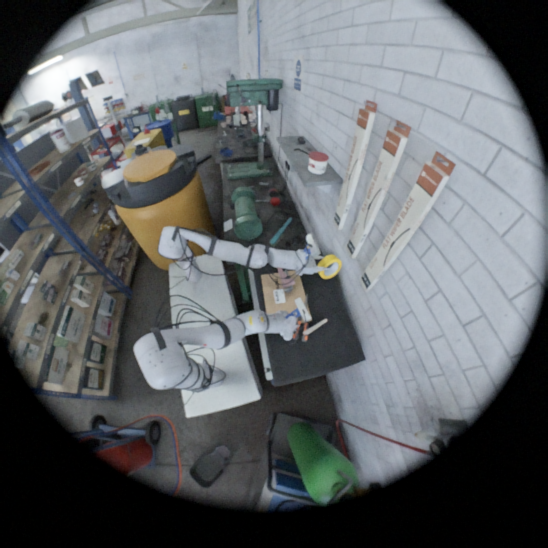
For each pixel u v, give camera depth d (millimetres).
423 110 388
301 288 995
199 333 414
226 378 819
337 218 957
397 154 487
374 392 716
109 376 1205
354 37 537
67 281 1079
